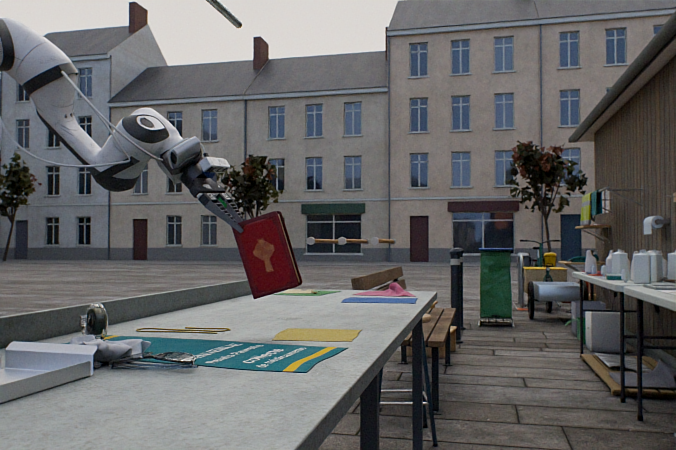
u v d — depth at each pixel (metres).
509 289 7.221
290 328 1.445
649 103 5.227
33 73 1.243
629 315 5.968
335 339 1.280
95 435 0.638
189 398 0.792
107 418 0.700
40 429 0.659
